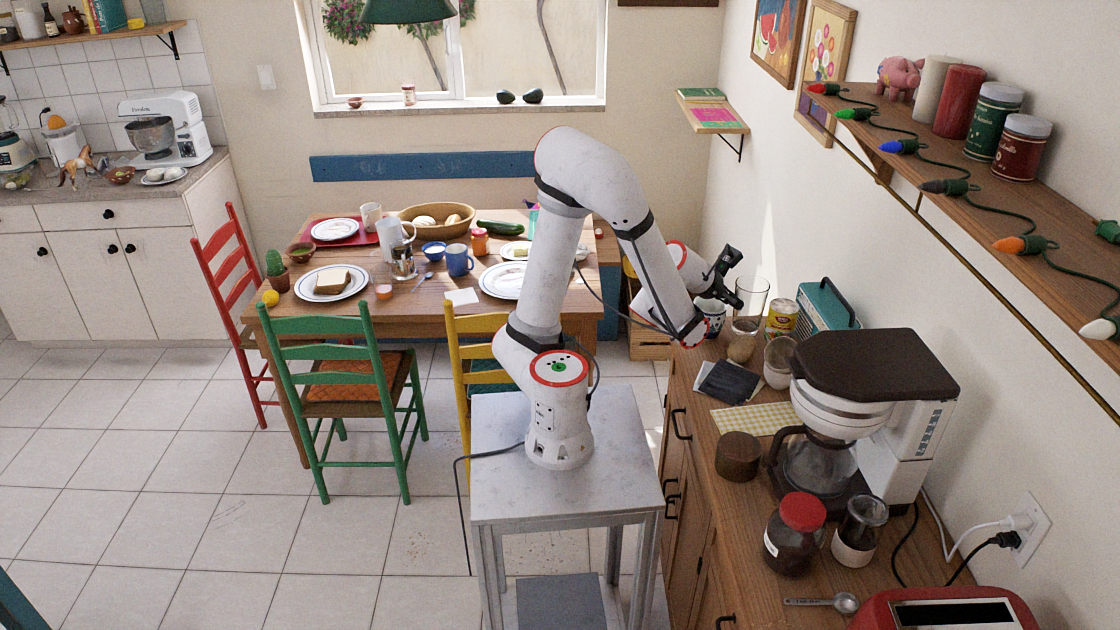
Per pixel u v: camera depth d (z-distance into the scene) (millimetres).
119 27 2697
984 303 1105
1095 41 818
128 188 2700
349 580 2152
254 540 2281
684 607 1726
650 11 2804
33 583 2092
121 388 2986
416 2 1863
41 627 1634
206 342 3235
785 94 2092
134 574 2146
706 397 1546
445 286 2268
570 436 1330
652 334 3046
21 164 2929
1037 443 967
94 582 2111
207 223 2933
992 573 1068
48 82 2909
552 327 1369
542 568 2193
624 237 1189
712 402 1531
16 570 2132
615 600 1926
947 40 1181
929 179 944
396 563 2210
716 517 1264
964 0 1117
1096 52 819
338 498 2448
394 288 2262
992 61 1052
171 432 2740
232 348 3249
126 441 2691
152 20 2779
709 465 1367
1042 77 932
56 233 2803
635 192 1140
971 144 1014
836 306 1600
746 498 1291
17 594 1559
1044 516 938
